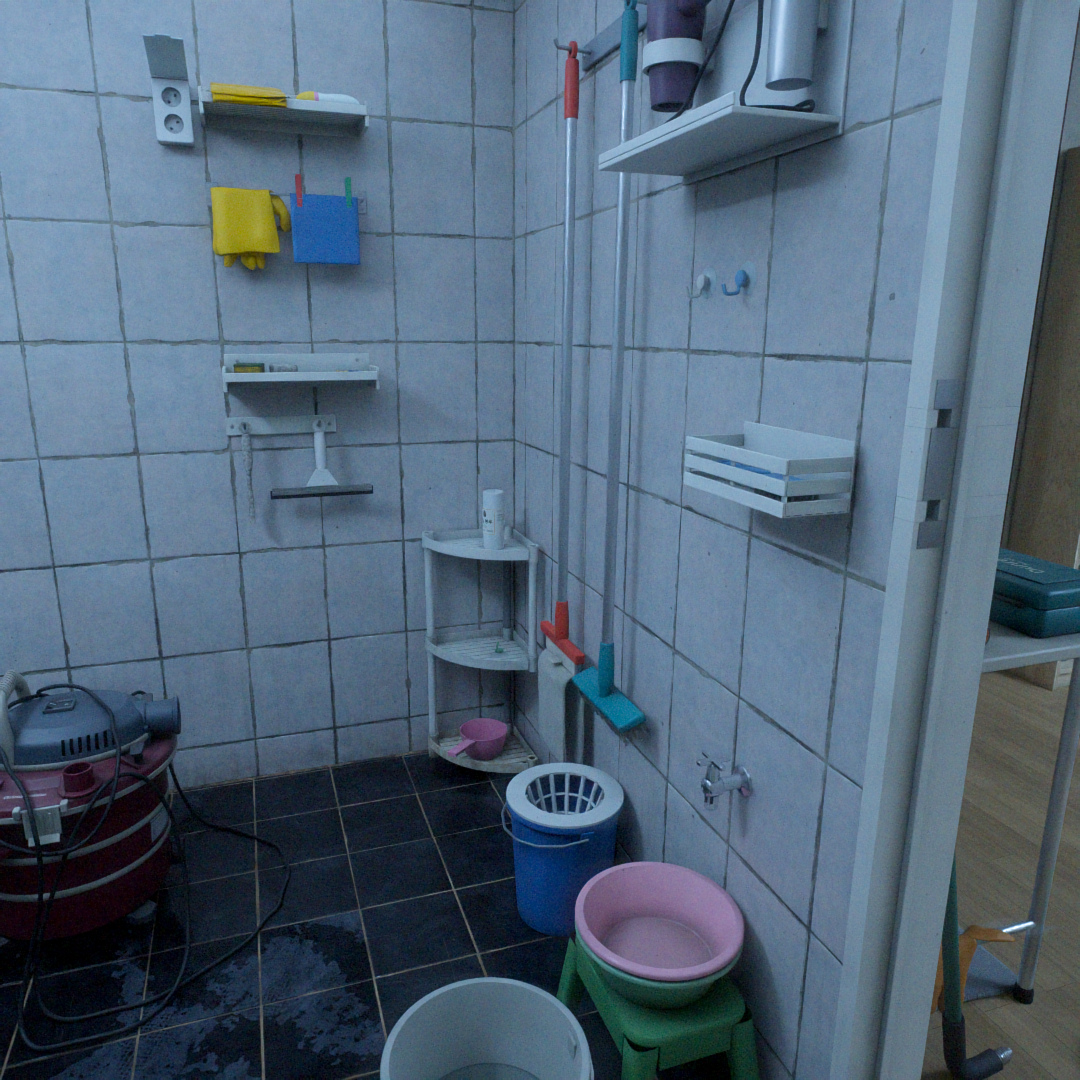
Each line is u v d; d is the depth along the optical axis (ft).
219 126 6.028
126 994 4.923
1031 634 4.112
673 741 4.874
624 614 5.401
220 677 6.986
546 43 5.925
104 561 6.481
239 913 5.606
